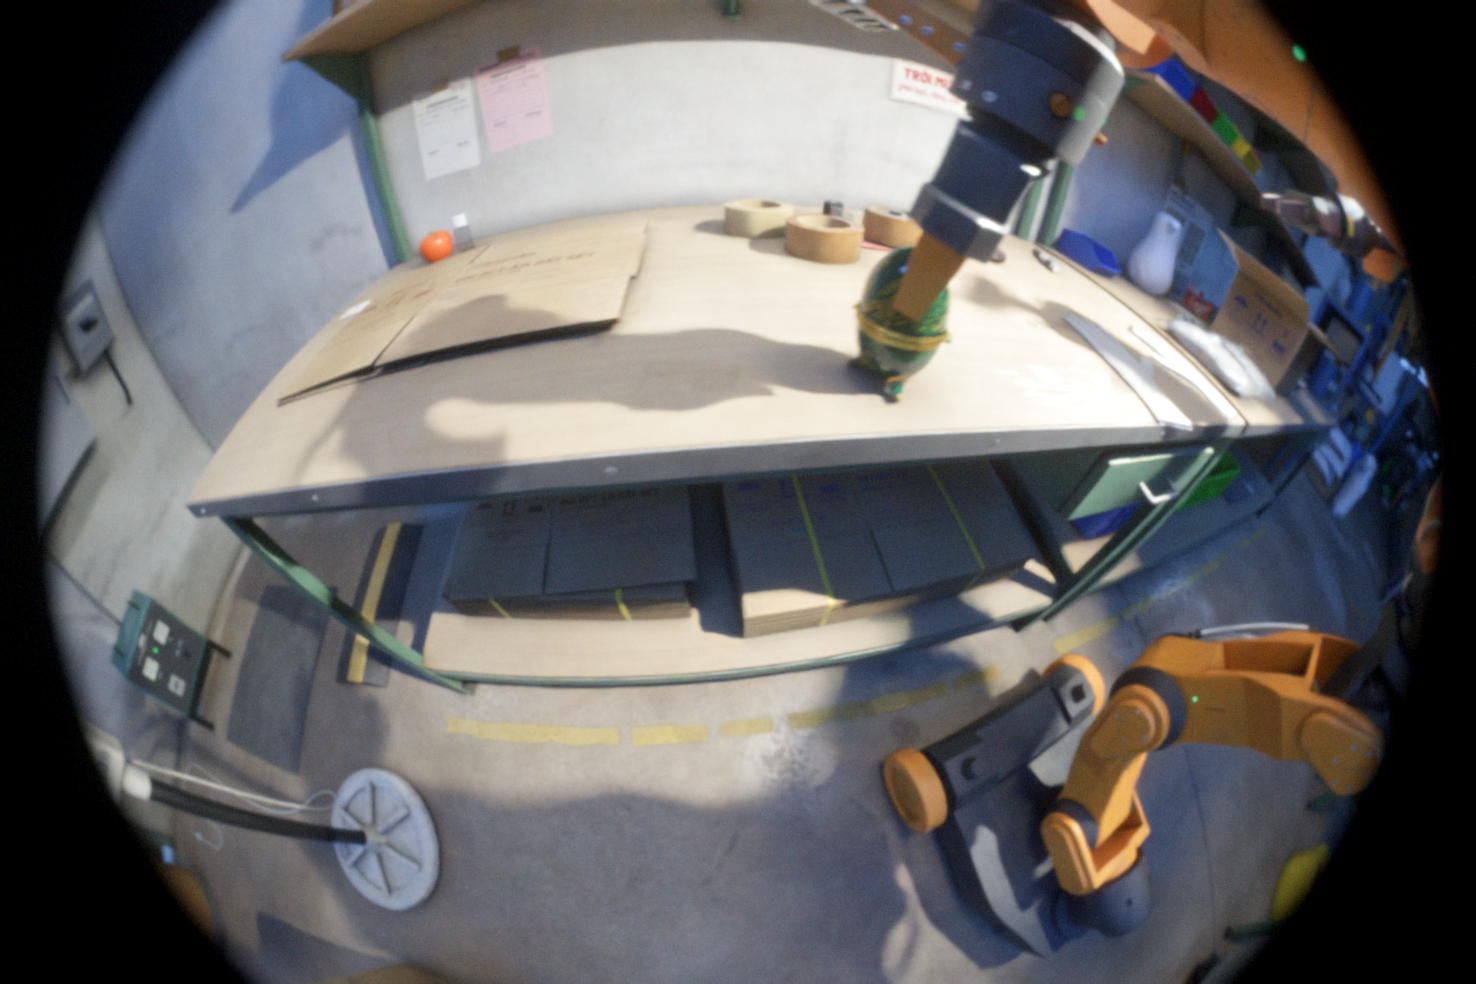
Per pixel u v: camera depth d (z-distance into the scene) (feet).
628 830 2.265
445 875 1.721
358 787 1.941
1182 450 1.319
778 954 1.616
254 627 2.677
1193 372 1.404
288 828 0.911
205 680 1.922
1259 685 0.558
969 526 2.866
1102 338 1.460
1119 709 1.176
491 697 2.853
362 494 0.857
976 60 0.390
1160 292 2.425
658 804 2.423
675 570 2.629
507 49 1.470
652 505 2.981
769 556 2.711
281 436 0.956
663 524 2.870
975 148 0.489
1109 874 1.016
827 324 1.299
